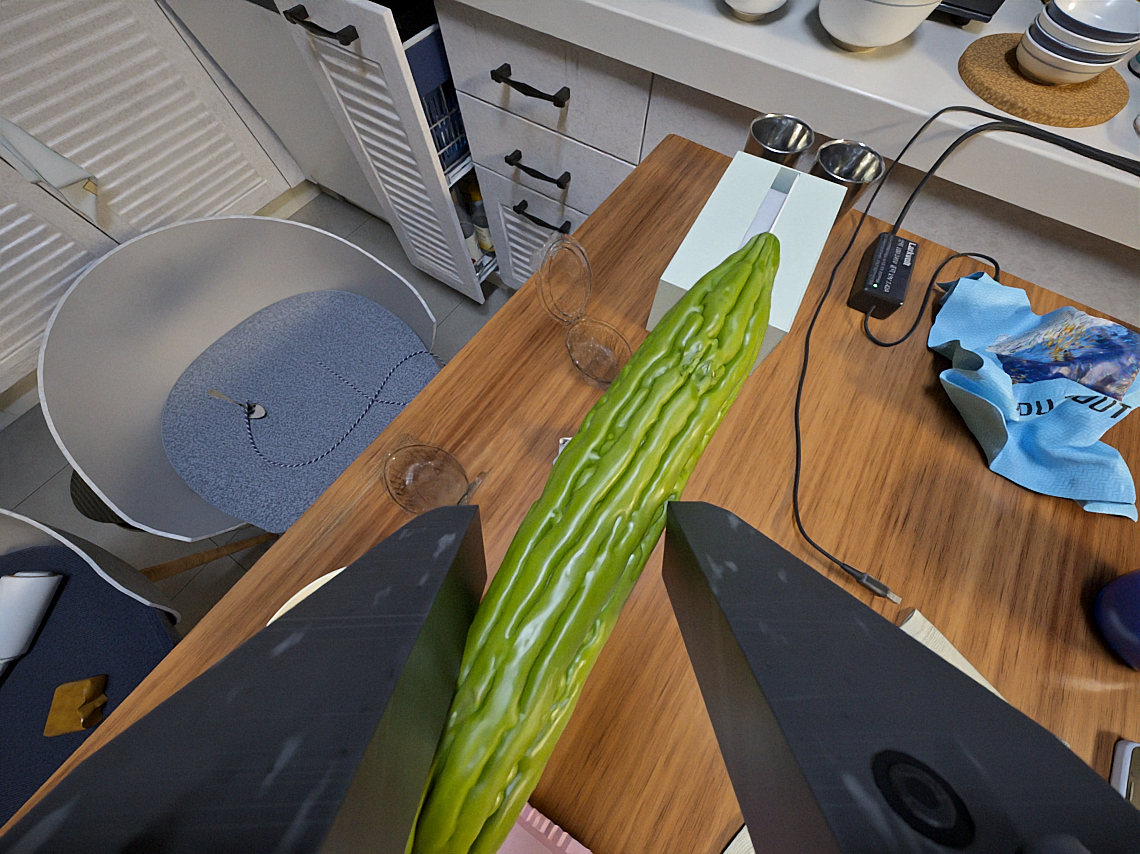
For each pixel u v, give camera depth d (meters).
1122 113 0.413
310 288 0.728
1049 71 0.399
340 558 0.312
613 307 0.415
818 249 0.350
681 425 0.095
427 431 0.356
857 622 0.060
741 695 0.056
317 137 1.090
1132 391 0.334
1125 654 0.278
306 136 1.125
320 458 0.594
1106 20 0.399
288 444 0.602
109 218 1.065
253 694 0.050
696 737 0.270
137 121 1.019
